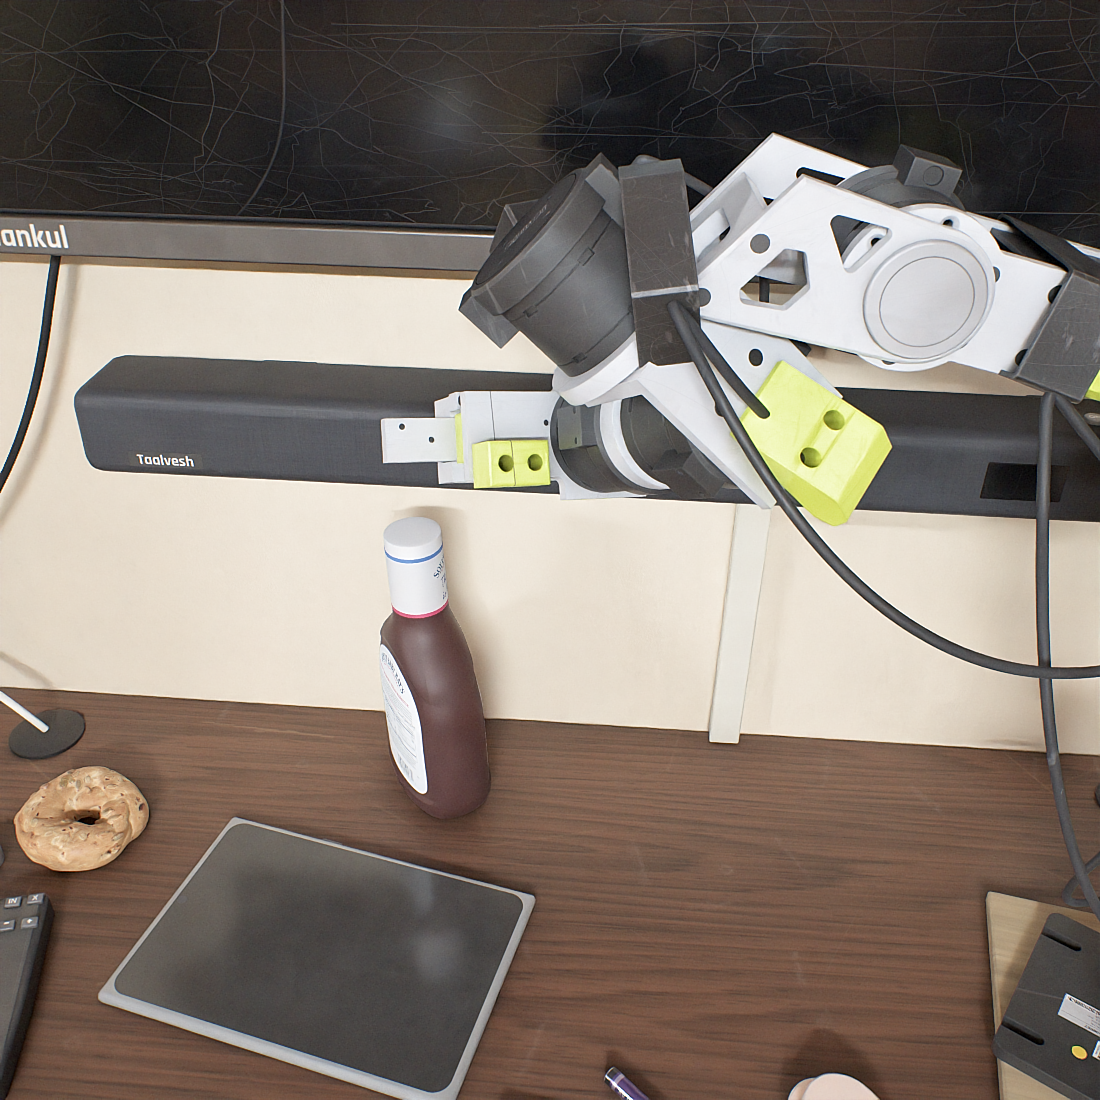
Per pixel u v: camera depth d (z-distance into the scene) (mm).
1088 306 361
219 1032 661
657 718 920
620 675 898
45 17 568
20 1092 633
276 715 927
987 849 811
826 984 708
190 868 781
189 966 700
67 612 906
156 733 904
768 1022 683
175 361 730
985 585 826
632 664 891
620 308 379
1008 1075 643
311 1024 666
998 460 662
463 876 780
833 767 885
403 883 762
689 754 895
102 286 750
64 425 811
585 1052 663
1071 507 676
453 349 756
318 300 744
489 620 878
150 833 809
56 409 804
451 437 500
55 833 767
